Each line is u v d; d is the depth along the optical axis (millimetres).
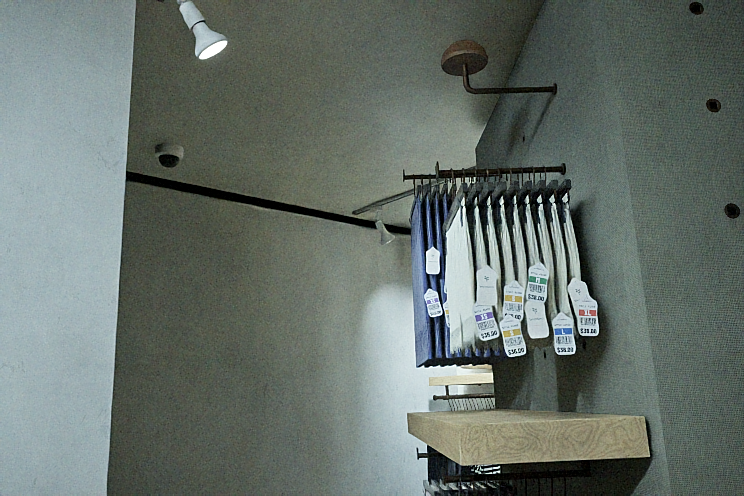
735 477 1162
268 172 3285
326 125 2751
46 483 1453
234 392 3339
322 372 3731
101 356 1588
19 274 1504
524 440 1214
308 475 3530
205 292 3346
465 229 1462
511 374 2323
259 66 2253
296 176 3357
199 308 3305
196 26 1706
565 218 1493
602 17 1403
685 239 1267
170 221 3297
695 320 1229
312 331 3744
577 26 1557
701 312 1233
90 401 1550
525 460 1206
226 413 3286
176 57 2176
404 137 2905
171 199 3326
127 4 1830
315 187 3538
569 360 1685
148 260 3178
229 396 3316
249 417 3366
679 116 1330
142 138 2819
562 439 1216
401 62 2259
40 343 1503
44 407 1482
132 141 2847
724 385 1201
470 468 3668
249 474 3301
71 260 1587
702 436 1178
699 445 1174
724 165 1306
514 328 1360
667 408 1189
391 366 4093
